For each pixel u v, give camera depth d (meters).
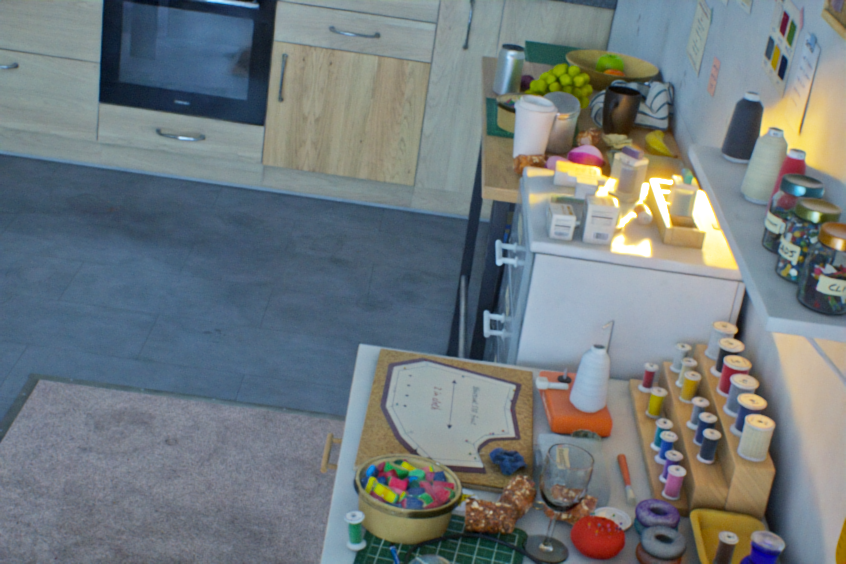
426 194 5.221
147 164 5.208
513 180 2.946
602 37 4.901
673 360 2.516
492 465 2.143
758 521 2.070
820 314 1.718
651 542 1.958
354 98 5.016
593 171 2.744
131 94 5.013
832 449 1.927
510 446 2.203
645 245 2.491
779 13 2.546
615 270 2.450
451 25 4.901
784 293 1.765
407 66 4.964
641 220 2.578
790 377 2.171
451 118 5.034
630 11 4.472
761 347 2.362
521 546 1.969
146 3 4.881
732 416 2.207
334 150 5.096
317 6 4.894
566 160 2.951
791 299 1.750
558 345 2.511
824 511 1.924
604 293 2.468
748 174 2.072
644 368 2.524
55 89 5.037
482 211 5.241
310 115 5.046
